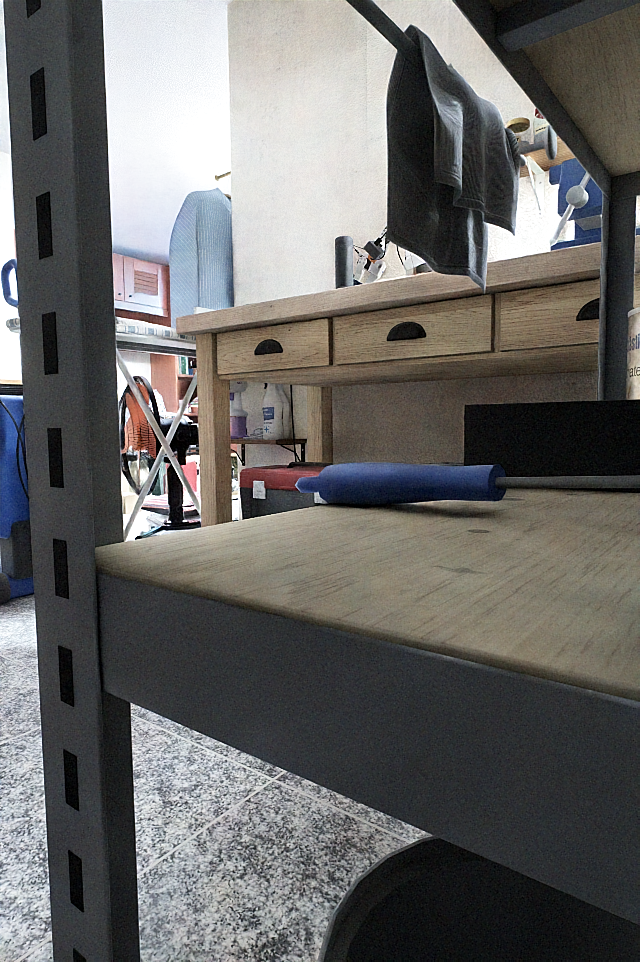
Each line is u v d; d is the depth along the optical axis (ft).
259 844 2.638
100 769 0.666
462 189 1.890
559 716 0.365
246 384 8.325
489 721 0.393
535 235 6.044
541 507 1.078
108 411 0.788
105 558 0.701
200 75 9.924
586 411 1.321
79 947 0.721
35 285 0.671
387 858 1.167
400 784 0.438
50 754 0.729
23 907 2.306
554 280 3.884
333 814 2.835
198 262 8.267
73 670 0.683
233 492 15.932
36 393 0.687
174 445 8.806
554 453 1.368
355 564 0.656
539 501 1.160
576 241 3.700
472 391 6.560
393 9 6.788
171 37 8.946
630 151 2.609
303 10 7.518
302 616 0.493
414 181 1.843
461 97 1.806
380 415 7.279
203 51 9.290
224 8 8.338
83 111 0.743
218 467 6.004
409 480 1.027
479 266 2.191
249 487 5.912
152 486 8.334
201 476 6.094
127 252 19.929
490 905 1.216
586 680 0.362
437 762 0.418
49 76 0.625
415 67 1.707
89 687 0.665
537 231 6.029
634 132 2.438
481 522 0.923
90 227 0.757
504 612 0.484
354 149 7.225
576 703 0.359
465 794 0.407
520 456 1.415
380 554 0.705
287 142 7.818
